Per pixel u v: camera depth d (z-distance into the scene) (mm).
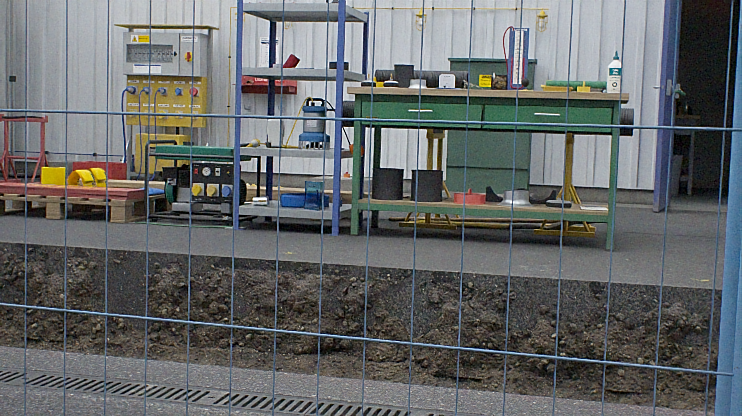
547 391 4383
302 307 4712
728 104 12209
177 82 9804
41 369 2574
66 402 2286
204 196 6248
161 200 6762
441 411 2313
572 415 2314
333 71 5788
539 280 4461
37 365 2614
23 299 5067
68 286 4975
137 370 2596
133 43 9790
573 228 6614
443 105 5674
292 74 5848
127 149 10046
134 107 9932
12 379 2484
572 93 5473
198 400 2339
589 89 5550
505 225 6503
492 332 4497
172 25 9644
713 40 12409
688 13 12454
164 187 6452
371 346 4642
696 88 12498
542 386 4403
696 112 12520
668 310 4321
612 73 5632
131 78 9916
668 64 8353
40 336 4946
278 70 5866
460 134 9223
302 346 4679
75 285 4964
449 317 4539
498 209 5661
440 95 5644
